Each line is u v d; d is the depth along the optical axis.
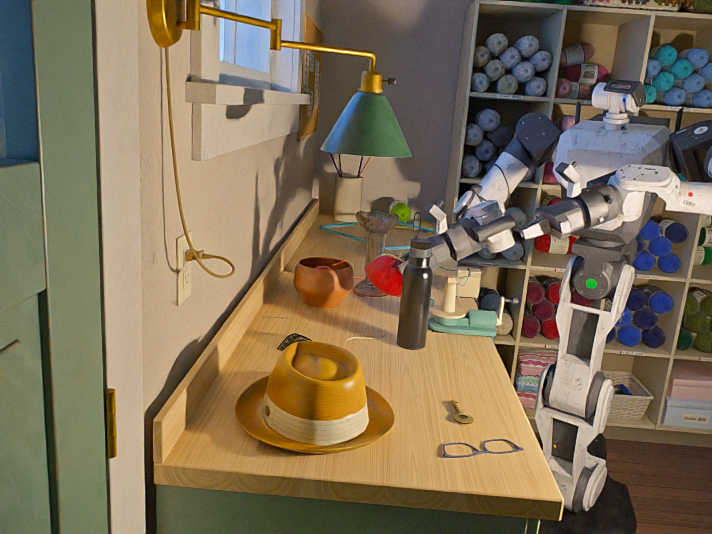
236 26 1.593
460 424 1.103
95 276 0.690
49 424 0.627
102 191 0.690
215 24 1.076
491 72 2.541
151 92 0.863
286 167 2.145
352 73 2.896
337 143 1.145
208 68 1.055
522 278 2.746
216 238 1.278
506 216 1.502
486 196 1.798
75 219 0.634
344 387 0.997
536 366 2.840
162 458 0.921
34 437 0.608
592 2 2.439
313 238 2.487
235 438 1.006
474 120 2.893
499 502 0.913
